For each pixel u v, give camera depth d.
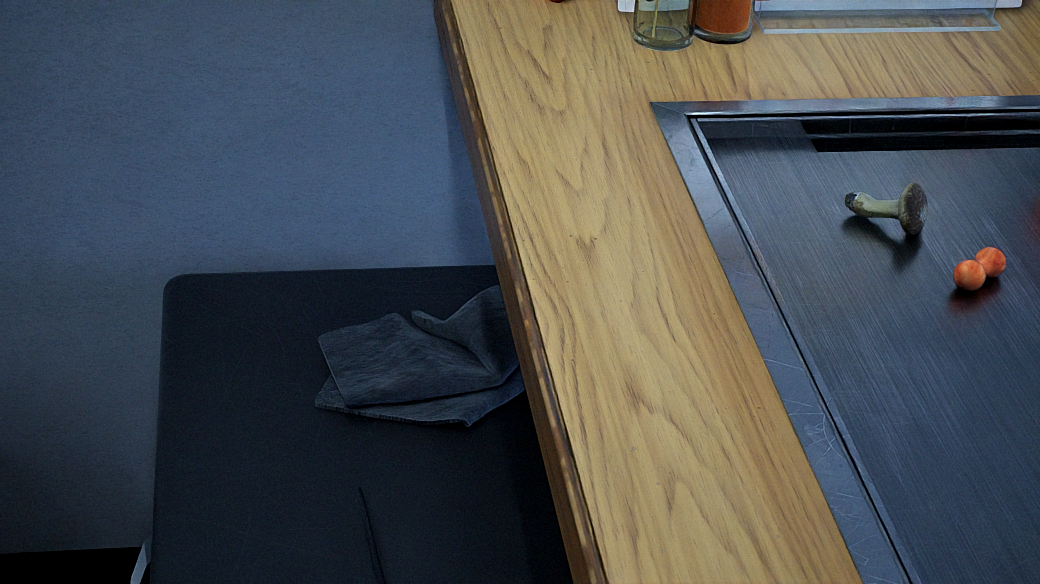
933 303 1.258
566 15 1.612
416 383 1.561
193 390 1.585
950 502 1.071
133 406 1.883
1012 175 1.425
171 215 1.777
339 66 1.721
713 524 1.021
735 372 1.150
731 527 1.019
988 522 1.057
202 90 1.714
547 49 1.550
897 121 1.470
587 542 1.003
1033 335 1.230
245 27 1.688
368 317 1.692
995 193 1.398
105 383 1.864
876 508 1.039
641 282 1.237
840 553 1.005
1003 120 1.482
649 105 1.467
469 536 1.431
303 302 1.710
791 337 1.180
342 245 1.819
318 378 1.604
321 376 1.607
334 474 1.490
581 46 1.558
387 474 1.493
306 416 1.556
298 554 1.405
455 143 1.778
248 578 1.380
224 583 1.375
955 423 1.139
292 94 1.729
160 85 1.706
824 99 1.485
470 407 1.551
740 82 1.512
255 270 1.821
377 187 1.792
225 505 1.453
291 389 1.589
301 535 1.424
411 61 1.728
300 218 1.798
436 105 1.755
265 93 1.725
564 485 1.051
